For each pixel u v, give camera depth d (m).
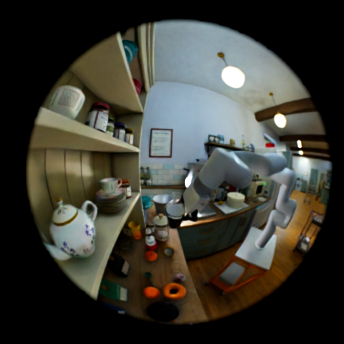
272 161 0.190
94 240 0.094
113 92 0.211
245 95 0.977
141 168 1.115
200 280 0.503
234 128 1.367
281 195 0.243
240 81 0.348
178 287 0.145
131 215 0.562
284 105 0.474
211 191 0.238
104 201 0.265
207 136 1.291
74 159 0.170
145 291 0.097
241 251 0.331
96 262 0.059
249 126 1.441
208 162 0.228
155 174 1.223
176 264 0.308
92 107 0.130
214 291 0.275
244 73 0.464
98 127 0.148
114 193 0.309
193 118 1.209
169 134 1.176
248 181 0.197
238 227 0.897
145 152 1.162
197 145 1.282
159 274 0.230
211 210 0.886
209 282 0.416
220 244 0.888
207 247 0.840
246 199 1.084
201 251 0.847
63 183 0.113
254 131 1.491
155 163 1.210
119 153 0.491
